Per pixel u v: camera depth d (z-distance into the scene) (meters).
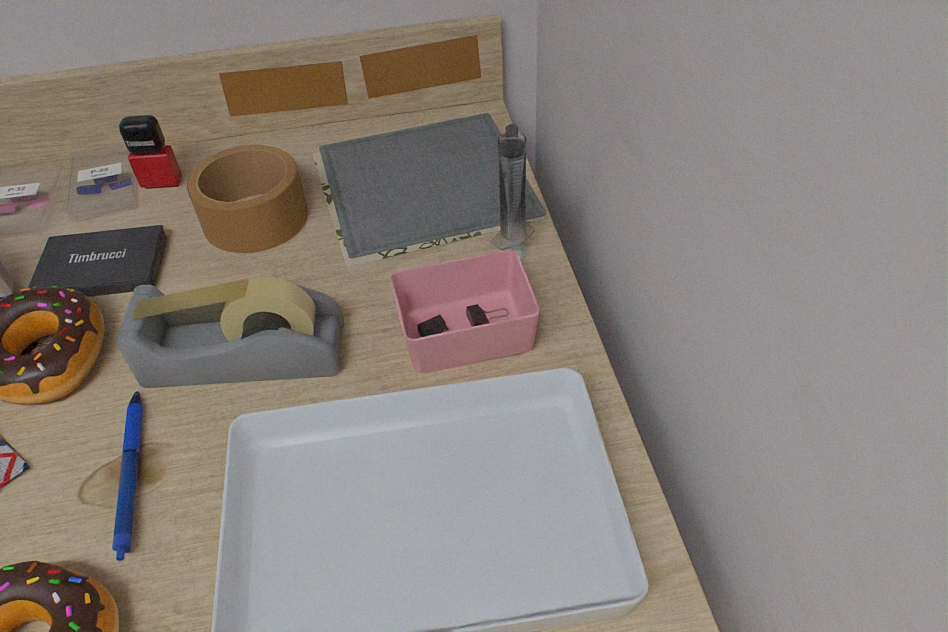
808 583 0.413
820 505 0.386
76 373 0.571
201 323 0.599
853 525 0.359
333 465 0.526
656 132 0.524
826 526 0.384
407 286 0.606
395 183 0.745
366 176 0.755
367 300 0.639
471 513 0.496
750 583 0.491
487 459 0.524
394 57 0.787
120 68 0.747
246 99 0.790
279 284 0.557
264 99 0.794
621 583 0.459
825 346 0.357
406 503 0.504
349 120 0.831
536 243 0.679
